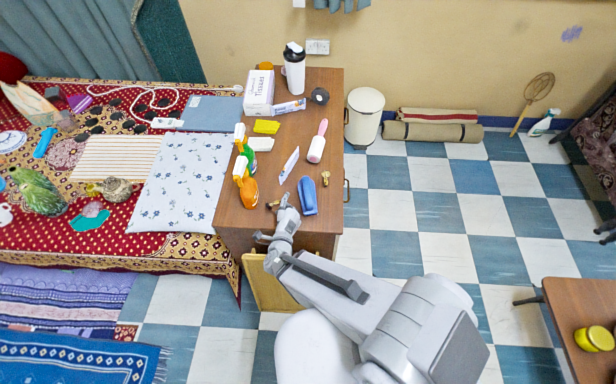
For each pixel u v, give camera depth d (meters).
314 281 0.594
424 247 1.763
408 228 1.831
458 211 1.903
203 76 1.948
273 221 1.019
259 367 1.413
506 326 1.528
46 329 1.488
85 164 1.549
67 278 1.633
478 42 1.778
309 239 1.088
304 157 1.178
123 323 1.512
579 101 2.096
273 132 1.240
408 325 0.387
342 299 0.506
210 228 1.281
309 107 1.340
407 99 2.163
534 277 1.672
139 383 1.369
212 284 1.627
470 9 1.626
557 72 1.916
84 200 1.432
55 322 1.506
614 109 1.783
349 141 2.182
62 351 1.432
